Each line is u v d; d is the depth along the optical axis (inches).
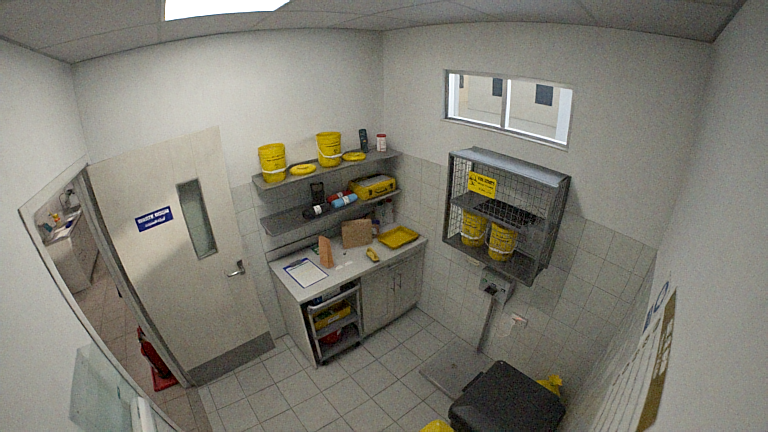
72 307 26.22
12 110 18.96
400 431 75.31
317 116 88.91
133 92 52.24
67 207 144.17
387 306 108.94
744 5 12.32
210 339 83.21
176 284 70.75
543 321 76.45
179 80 58.99
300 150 89.67
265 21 56.95
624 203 50.62
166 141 58.51
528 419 45.30
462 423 48.36
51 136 30.10
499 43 62.08
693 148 34.08
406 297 114.42
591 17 37.39
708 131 24.97
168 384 80.88
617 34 39.69
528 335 82.07
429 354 102.53
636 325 35.18
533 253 62.40
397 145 104.74
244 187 82.11
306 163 92.50
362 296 97.60
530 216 60.91
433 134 90.28
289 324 102.26
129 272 59.71
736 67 15.25
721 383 7.06
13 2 11.31
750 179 10.75
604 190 53.93
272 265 93.63
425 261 112.25
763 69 9.61
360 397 86.96
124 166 52.62
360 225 100.22
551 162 63.06
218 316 83.43
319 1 45.61
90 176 46.96
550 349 76.07
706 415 6.88
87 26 24.83
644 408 14.18
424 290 118.03
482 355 99.83
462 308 103.39
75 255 114.53
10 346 12.64
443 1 46.21
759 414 4.01
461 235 86.86
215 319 82.89
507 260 74.84
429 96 86.20
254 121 76.88
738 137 13.93
